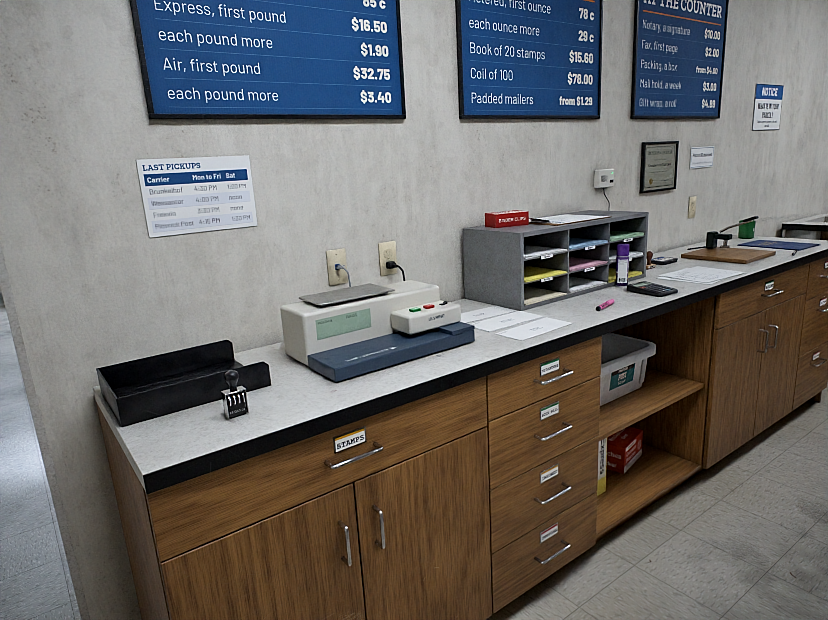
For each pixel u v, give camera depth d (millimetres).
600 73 2448
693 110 2936
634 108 2630
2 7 1255
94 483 1535
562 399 1733
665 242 3011
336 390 1356
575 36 2327
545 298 2037
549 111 2311
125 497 1344
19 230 1342
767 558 2009
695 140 3015
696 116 2951
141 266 1513
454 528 1544
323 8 1677
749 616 1766
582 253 2308
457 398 1467
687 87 2868
